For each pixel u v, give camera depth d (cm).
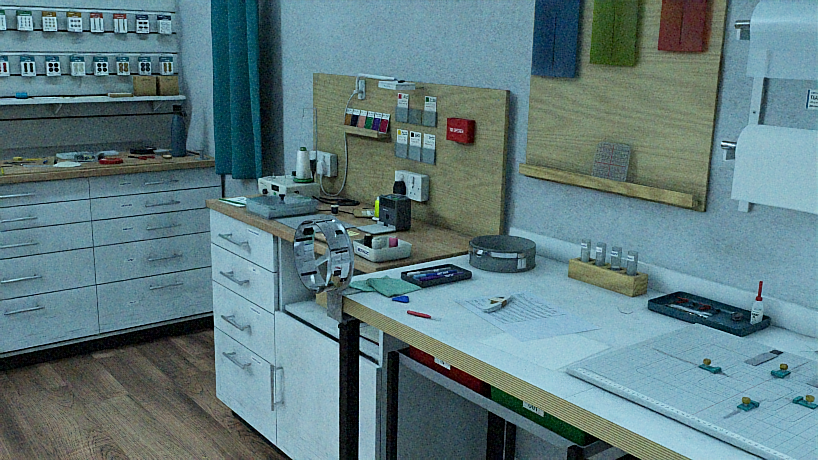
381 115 290.1
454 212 265.5
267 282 277.1
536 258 235.0
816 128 173.5
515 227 249.6
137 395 345.9
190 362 381.7
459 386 186.9
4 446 301.2
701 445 127.8
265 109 367.2
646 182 207.9
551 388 147.4
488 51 249.3
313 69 330.6
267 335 282.2
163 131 434.5
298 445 274.1
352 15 304.1
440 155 267.5
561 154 229.4
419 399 242.9
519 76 240.3
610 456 230.9
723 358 159.1
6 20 377.8
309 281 198.7
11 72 383.4
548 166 233.8
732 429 129.8
